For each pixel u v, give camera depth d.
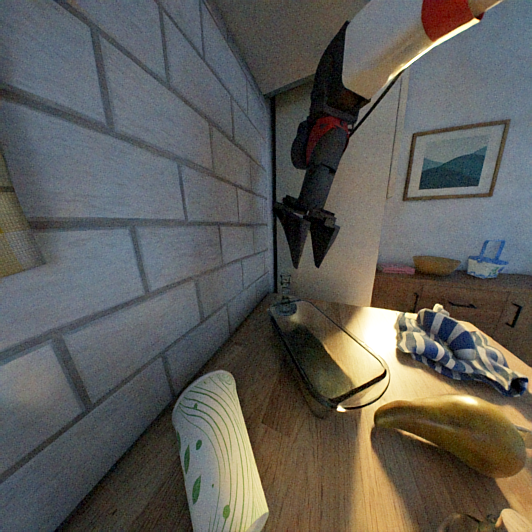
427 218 1.202
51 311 0.108
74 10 0.102
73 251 0.118
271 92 0.412
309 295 0.583
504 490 0.123
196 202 0.234
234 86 0.298
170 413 0.204
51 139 0.101
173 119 0.189
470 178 1.038
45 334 0.107
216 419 0.136
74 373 0.123
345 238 0.485
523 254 1.008
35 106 0.093
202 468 0.112
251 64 0.335
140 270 0.169
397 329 0.335
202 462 0.114
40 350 0.104
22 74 0.085
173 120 0.189
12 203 0.063
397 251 1.342
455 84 0.962
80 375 0.126
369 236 0.456
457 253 1.172
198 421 0.134
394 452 0.159
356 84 0.179
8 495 0.088
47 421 0.107
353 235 0.474
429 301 1.010
